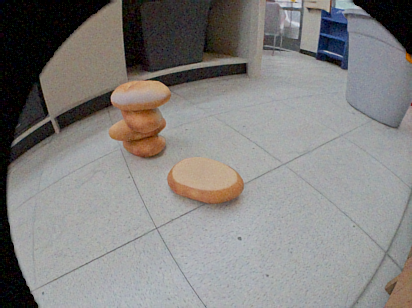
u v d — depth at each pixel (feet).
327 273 0.894
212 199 1.098
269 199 1.241
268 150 1.608
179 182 1.137
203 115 2.038
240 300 0.813
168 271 0.895
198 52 2.753
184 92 2.619
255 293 0.837
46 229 0.958
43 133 1.867
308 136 1.820
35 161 1.541
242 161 1.494
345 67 6.994
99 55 1.708
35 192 1.194
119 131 1.300
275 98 2.520
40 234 0.919
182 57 2.669
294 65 5.003
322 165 1.508
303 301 0.799
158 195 1.236
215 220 1.122
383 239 1.015
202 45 2.697
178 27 2.208
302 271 0.911
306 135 1.830
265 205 1.207
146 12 1.736
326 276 0.883
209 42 3.923
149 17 1.823
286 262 0.949
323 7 5.995
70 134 1.910
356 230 1.075
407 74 1.569
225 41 3.506
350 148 1.740
